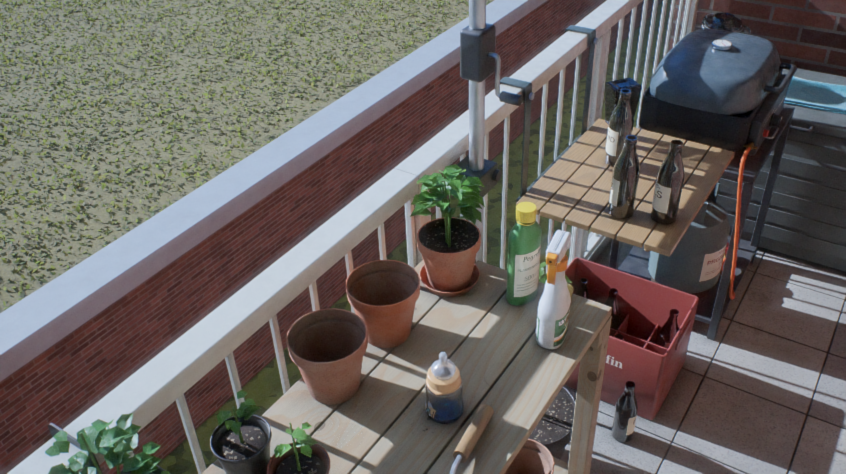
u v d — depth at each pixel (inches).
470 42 57.99
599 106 94.21
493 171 65.63
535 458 69.06
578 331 57.81
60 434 36.77
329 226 56.02
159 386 43.95
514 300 59.93
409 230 65.26
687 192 78.14
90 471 37.94
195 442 49.22
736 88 85.70
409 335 58.10
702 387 94.94
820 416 90.74
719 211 98.81
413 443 50.00
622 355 88.16
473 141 63.36
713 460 86.30
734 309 106.03
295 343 52.43
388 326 55.31
